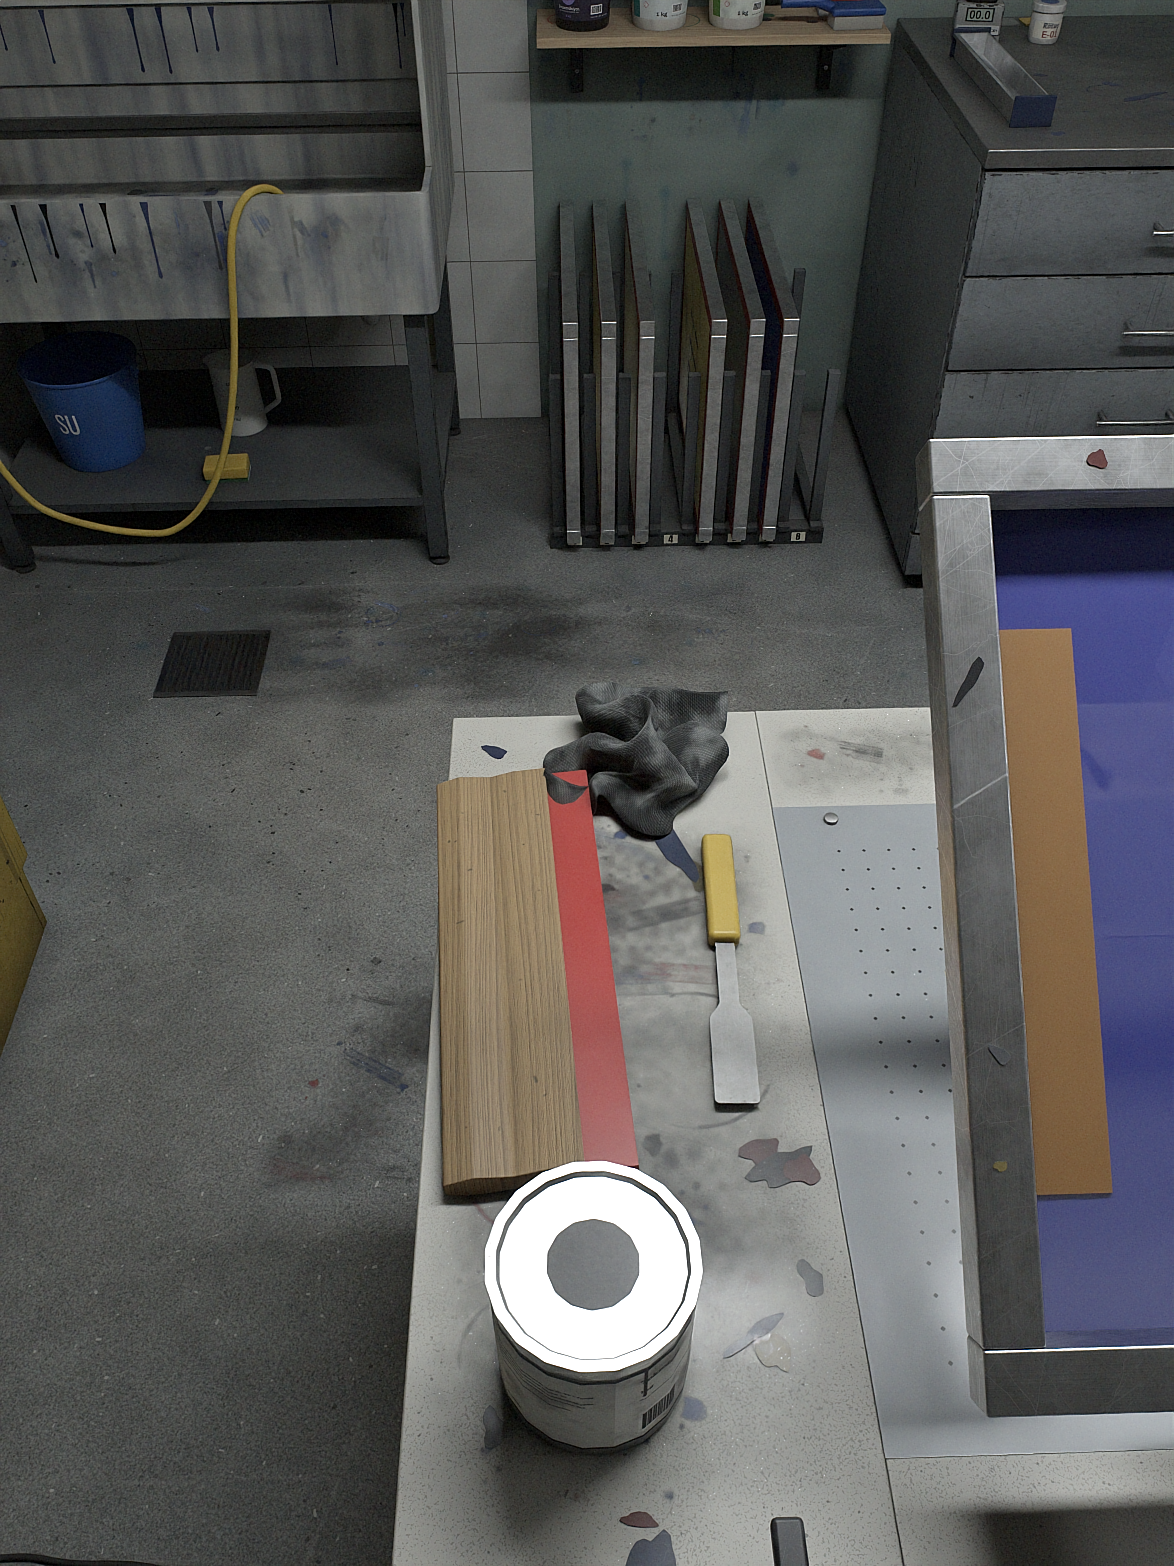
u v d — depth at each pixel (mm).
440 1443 726
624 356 3081
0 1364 1616
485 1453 721
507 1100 859
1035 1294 641
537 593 2745
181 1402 1583
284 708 2490
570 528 2777
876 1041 912
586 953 946
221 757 2395
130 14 2585
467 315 3078
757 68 2721
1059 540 722
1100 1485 708
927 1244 806
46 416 2691
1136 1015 688
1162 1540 688
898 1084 888
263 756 2396
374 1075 1908
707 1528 695
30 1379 1603
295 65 2659
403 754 2397
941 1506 701
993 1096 653
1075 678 711
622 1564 683
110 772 2369
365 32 2620
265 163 2805
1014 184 2132
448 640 2631
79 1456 1540
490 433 3214
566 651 2607
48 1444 1549
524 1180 825
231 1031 1967
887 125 2726
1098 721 708
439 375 3077
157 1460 1536
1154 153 2103
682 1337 667
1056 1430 728
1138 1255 672
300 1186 1785
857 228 2961
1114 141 2118
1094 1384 635
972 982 660
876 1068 897
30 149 2772
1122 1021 687
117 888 2171
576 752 1100
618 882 1017
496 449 3160
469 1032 895
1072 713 707
